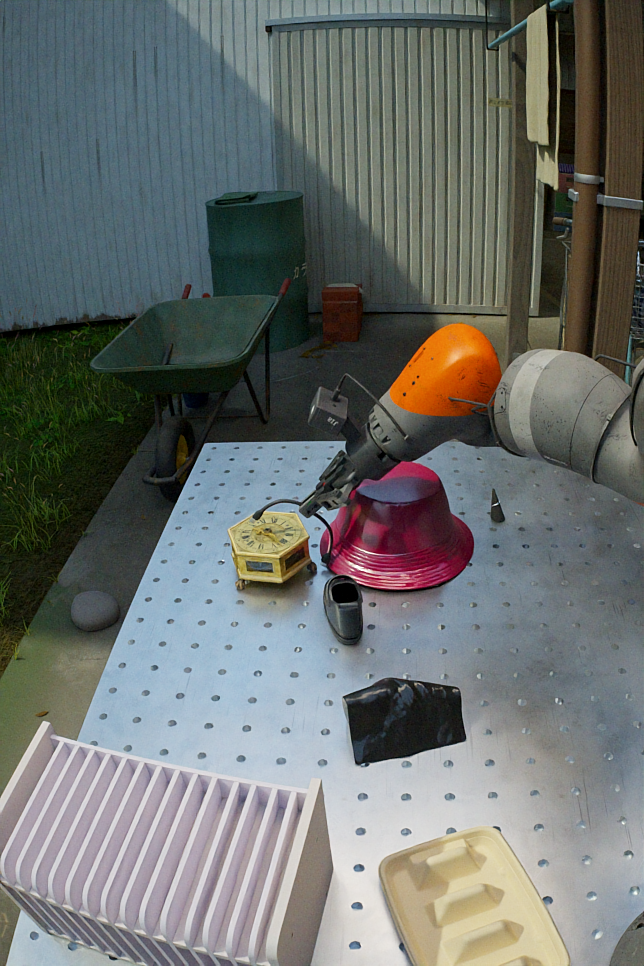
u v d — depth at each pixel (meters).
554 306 4.698
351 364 3.765
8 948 1.135
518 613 1.050
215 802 0.609
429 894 0.670
